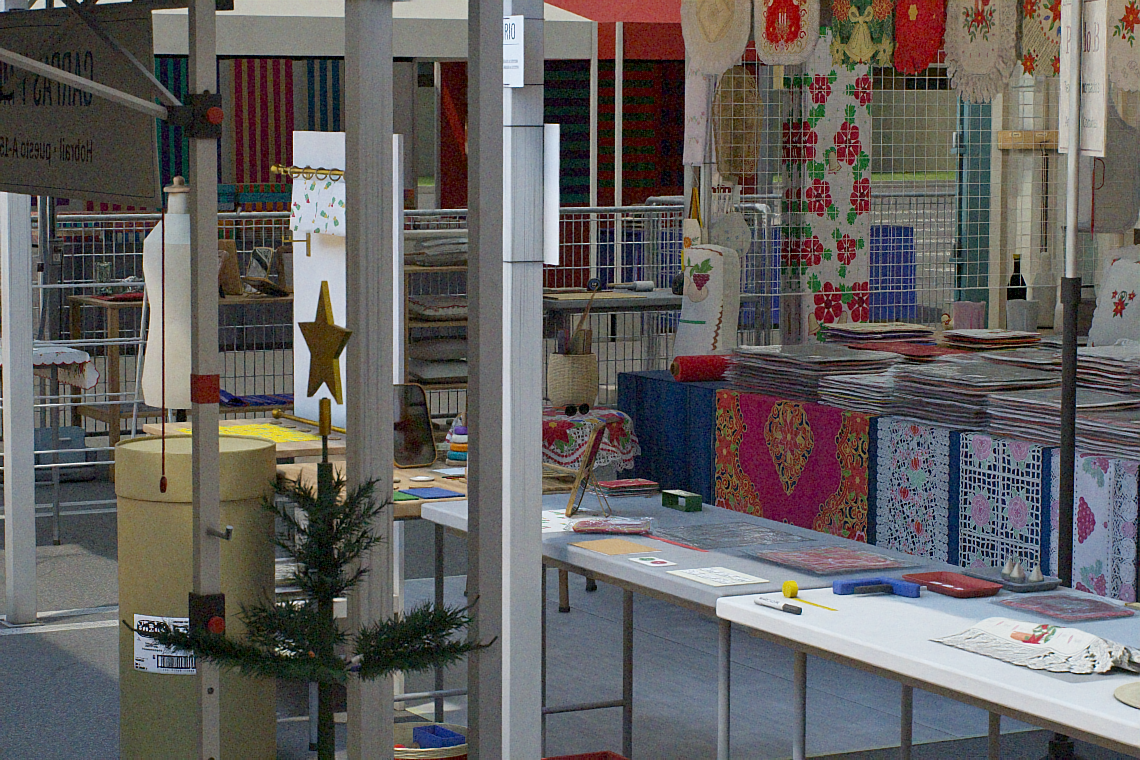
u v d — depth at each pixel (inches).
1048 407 323.16
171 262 345.39
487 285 151.96
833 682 339.42
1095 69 255.56
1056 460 319.41
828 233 428.94
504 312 244.47
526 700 247.58
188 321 346.65
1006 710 194.54
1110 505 311.34
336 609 318.54
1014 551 326.86
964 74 353.70
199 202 158.85
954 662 199.30
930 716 320.99
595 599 394.74
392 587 155.44
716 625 375.70
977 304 450.63
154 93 163.80
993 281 630.67
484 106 150.96
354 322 153.80
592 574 249.30
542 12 242.49
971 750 304.88
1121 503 309.93
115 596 396.19
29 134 192.52
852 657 208.13
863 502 353.71
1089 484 314.46
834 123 428.07
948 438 337.42
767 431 372.62
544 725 291.59
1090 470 314.19
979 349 424.16
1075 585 317.19
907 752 242.37
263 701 293.84
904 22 364.73
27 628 372.02
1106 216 453.21
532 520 246.30
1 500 489.27
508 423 244.68
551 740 308.23
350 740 156.63
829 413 359.58
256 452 290.34
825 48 425.58
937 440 339.33
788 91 428.62
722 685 233.45
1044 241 637.31
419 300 549.31
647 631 370.94
